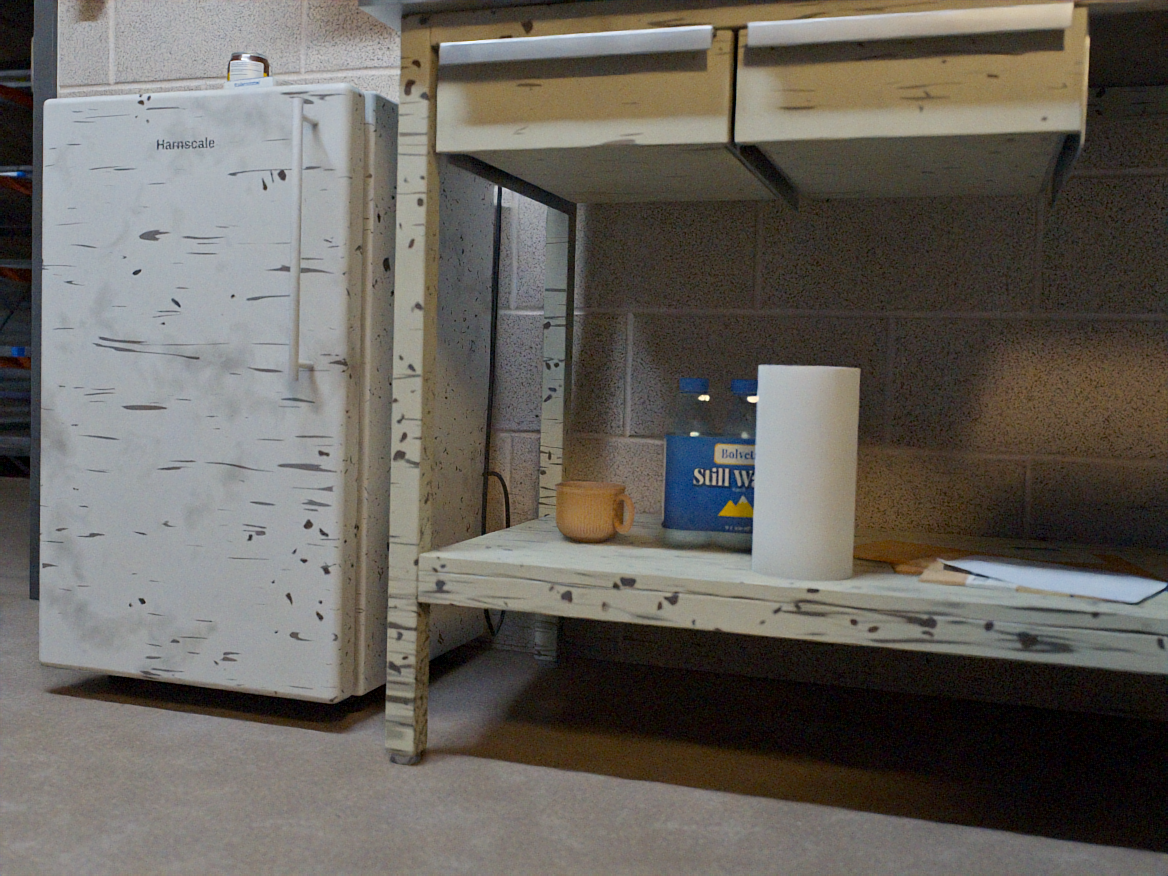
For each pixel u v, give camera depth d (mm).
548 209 1783
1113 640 1106
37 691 1601
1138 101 1525
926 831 1194
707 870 1084
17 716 1487
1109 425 1630
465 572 1312
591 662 1854
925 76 1141
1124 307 1618
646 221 1826
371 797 1243
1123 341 1621
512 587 1295
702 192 1581
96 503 1539
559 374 1786
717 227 1791
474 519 1819
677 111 1219
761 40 1164
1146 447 1616
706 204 1796
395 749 1347
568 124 1256
